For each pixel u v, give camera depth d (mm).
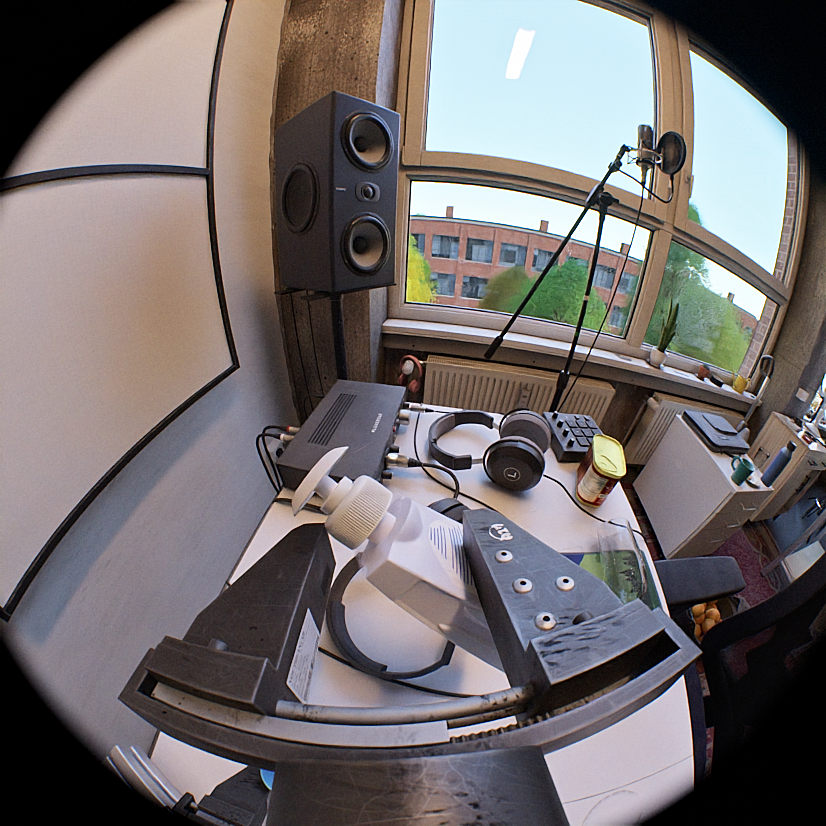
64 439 269
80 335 286
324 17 344
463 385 1371
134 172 268
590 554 319
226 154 541
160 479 592
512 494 421
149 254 403
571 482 442
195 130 353
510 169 901
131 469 490
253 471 1081
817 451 524
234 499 952
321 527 111
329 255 537
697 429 913
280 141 467
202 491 772
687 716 94
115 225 288
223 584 843
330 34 407
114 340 372
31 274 145
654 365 1175
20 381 166
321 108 356
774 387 928
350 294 1050
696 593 255
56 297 212
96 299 304
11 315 126
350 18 358
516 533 98
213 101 336
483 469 467
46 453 225
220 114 429
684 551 861
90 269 269
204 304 627
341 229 519
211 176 476
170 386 558
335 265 552
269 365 1123
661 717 110
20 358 160
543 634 53
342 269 571
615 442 413
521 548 89
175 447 652
